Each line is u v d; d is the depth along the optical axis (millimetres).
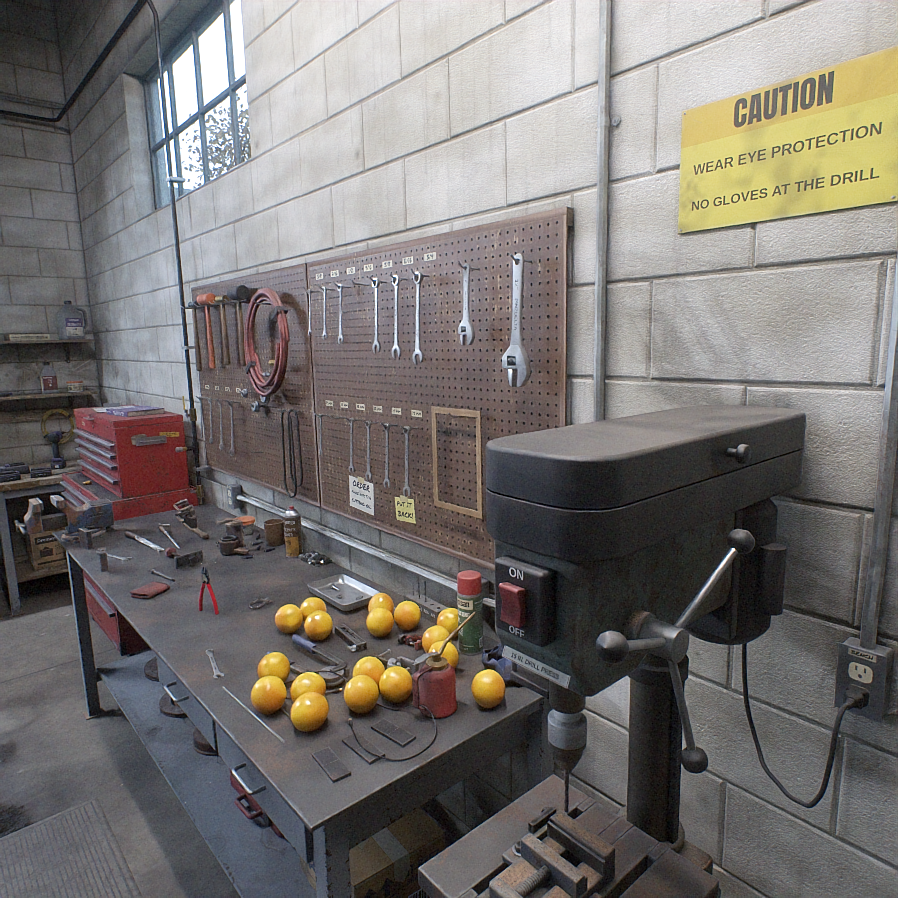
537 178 1474
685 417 1007
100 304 4628
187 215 3133
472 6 1557
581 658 749
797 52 1040
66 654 3640
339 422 2241
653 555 825
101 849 2213
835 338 1052
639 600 815
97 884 2070
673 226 1240
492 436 1663
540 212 1449
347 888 1202
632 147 1284
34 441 4727
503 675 1522
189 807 2107
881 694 1025
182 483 3428
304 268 2287
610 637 646
